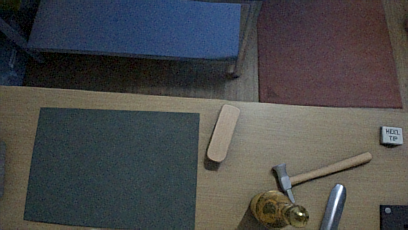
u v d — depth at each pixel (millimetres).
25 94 782
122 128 751
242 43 1353
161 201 700
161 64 1784
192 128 749
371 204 696
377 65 1765
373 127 750
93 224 687
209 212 696
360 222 685
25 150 739
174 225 685
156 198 702
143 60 1792
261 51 1795
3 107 772
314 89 1724
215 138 704
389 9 1889
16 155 735
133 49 1558
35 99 777
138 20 1607
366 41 1811
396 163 723
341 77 1744
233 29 1587
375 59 1776
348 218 689
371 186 709
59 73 1772
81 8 1632
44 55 1807
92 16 1616
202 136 746
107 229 686
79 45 1567
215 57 1542
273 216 514
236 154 733
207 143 741
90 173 720
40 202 700
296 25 1843
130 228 684
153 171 720
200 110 766
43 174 719
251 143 741
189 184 711
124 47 1561
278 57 1782
